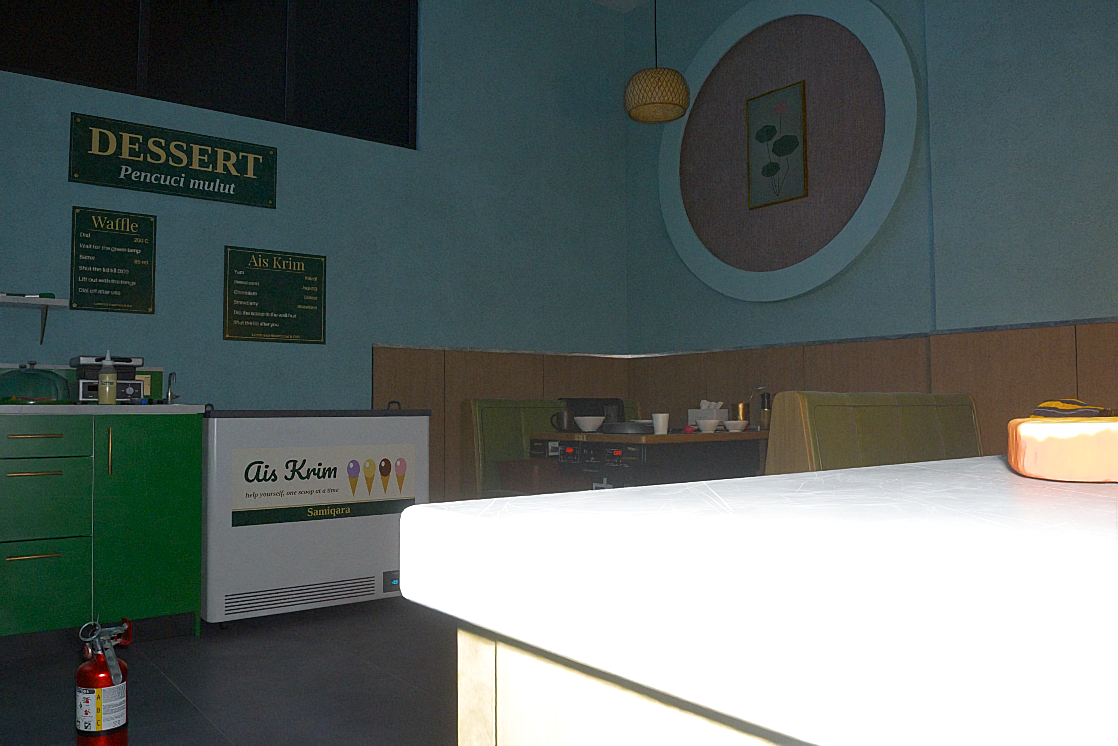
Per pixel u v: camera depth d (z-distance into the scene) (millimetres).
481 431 4581
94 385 3222
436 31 4690
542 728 183
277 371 4074
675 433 3774
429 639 3186
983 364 3574
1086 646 93
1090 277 3265
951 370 3685
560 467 4031
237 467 3292
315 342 4172
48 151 3501
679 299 5125
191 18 3944
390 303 4457
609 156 5446
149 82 3821
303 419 3464
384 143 4525
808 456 2801
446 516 204
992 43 3584
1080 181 3299
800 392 2871
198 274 3864
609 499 233
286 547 3399
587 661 161
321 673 2767
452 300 4690
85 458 2965
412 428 3768
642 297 5378
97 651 1798
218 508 3242
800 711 122
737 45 4806
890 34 3979
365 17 4501
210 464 3241
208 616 3217
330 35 4374
